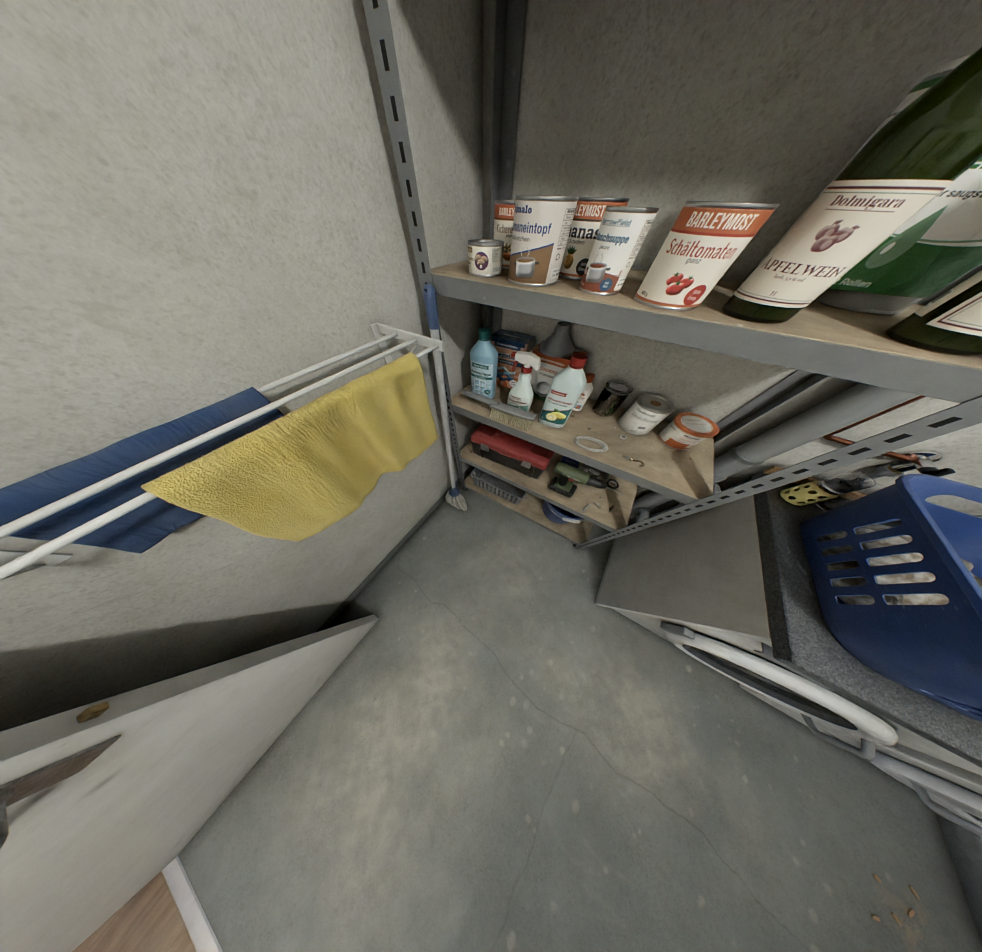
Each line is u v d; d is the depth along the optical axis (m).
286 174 0.301
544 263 0.383
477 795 0.790
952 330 0.247
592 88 0.386
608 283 0.367
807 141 0.335
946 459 0.514
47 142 0.191
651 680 0.986
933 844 0.746
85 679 0.404
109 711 0.308
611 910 0.667
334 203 0.353
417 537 1.372
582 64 0.375
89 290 0.235
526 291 0.403
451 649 1.040
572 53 0.372
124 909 0.655
